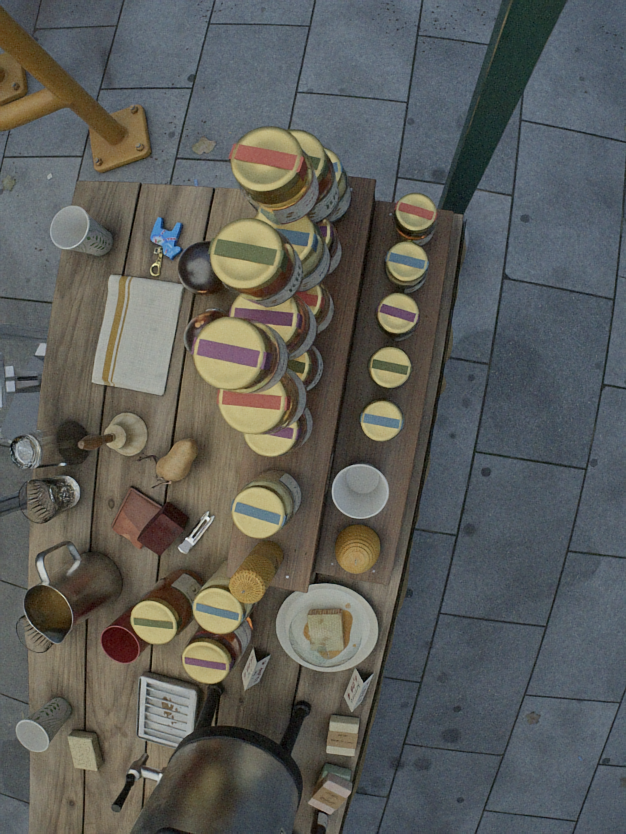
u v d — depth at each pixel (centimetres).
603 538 162.2
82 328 92.0
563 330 160.6
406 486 81.2
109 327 90.6
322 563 83.3
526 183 159.2
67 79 130.0
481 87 63.9
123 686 95.3
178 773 67.3
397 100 162.3
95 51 173.2
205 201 88.3
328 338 72.4
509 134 158.8
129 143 169.8
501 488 165.4
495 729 169.6
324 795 86.2
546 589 165.2
